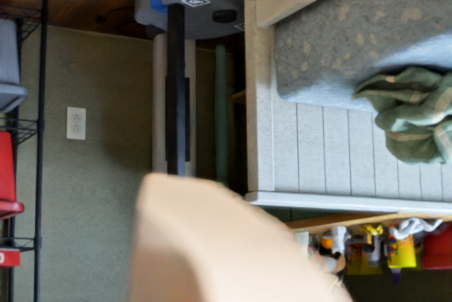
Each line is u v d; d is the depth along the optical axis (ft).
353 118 6.611
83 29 9.703
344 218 7.600
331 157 6.437
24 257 8.944
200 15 7.777
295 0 5.780
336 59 5.481
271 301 0.311
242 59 10.769
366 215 7.321
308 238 9.459
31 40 9.401
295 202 6.134
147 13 7.702
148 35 9.740
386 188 6.657
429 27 4.704
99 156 9.574
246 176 10.498
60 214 9.227
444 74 5.427
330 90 5.844
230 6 7.608
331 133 6.476
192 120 9.382
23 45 9.344
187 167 9.242
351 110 6.615
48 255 9.079
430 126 5.526
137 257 0.408
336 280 9.001
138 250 0.407
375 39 5.128
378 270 9.515
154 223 0.385
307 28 5.815
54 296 9.032
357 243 9.813
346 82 5.633
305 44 5.821
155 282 0.386
